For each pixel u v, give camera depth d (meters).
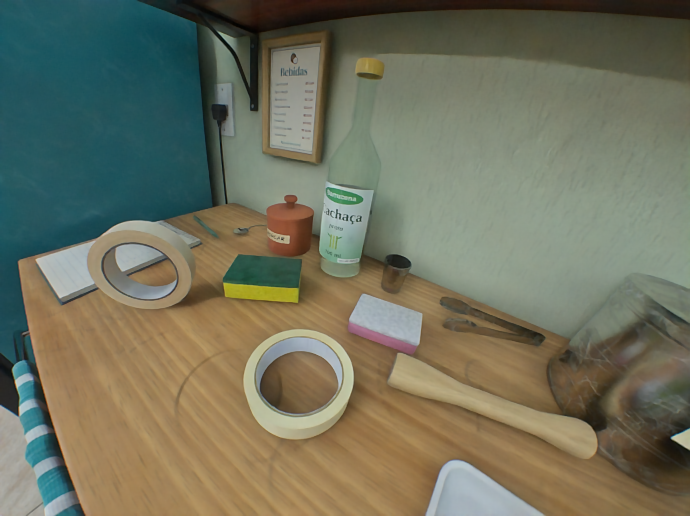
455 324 0.276
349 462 0.151
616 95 0.187
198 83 0.434
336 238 0.321
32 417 0.165
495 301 0.346
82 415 0.139
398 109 0.313
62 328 0.196
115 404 0.152
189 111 0.444
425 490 0.139
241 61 0.418
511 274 0.318
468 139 0.282
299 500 0.127
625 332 0.158
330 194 0.299
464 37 0.236
